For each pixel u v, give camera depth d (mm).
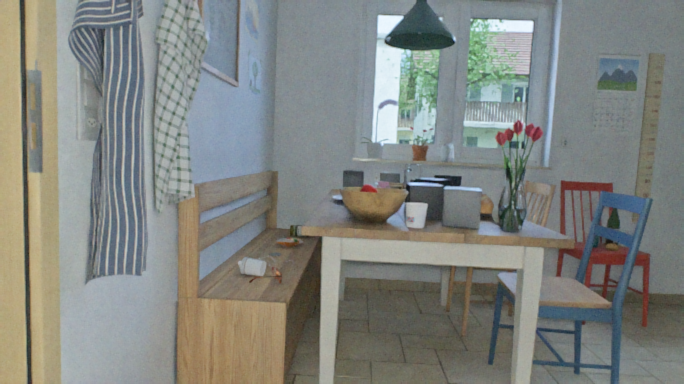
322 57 3150
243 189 2245
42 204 861
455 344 2369
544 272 3242
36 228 856
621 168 3160
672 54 3082
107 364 1145
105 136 955
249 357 1564
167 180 1417
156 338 1428
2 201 840
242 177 2214
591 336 2563
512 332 2571
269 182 2896
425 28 2001
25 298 858
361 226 1501
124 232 960
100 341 1108
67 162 950
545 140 3245
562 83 3120
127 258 964
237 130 2255
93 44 971
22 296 855
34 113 835
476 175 3193
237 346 1562
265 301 1548
